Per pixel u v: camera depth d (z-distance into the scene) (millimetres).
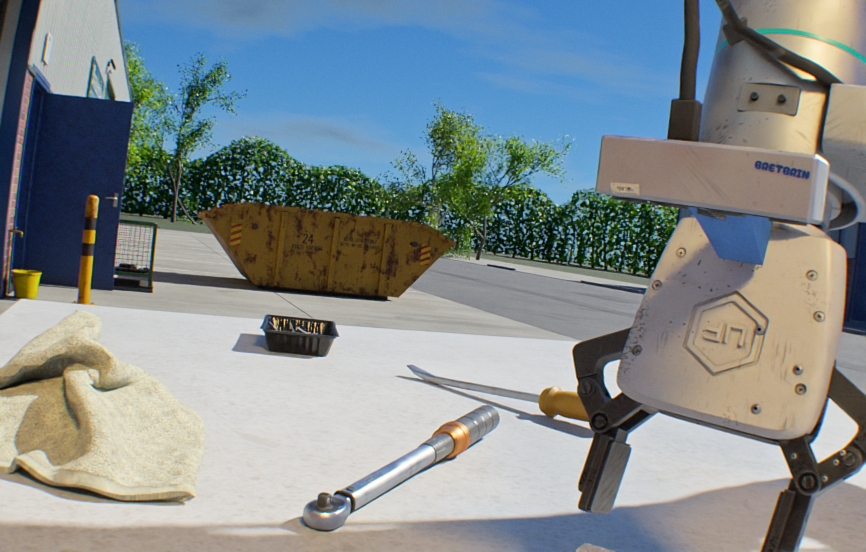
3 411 474
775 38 340
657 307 360
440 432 610
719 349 335
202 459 512
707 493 585
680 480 617
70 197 7521
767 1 349
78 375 498
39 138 7369
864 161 311
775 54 330
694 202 276
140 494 427
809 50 331
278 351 1024
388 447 631
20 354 512
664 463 670
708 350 338
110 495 421
